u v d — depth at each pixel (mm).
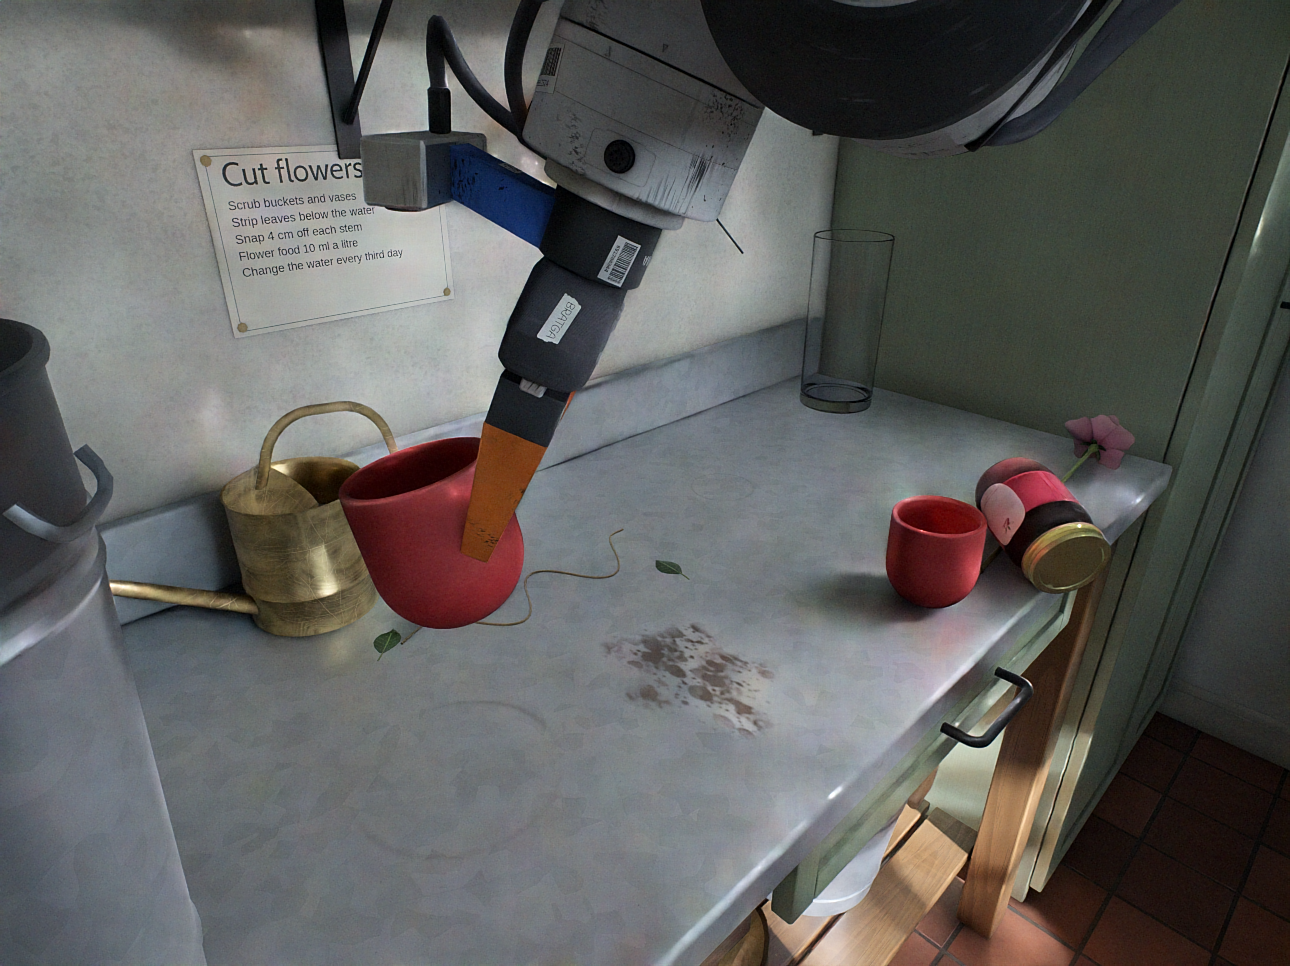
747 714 597
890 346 1269
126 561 678
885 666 647
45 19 550
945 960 1326
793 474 976
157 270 644
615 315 340
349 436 809
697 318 1126
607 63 283
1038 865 1371
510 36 306
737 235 1130
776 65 198
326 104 694
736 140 307
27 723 257
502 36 788
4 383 236
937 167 1131
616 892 463
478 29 769
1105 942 1355
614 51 281
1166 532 1153
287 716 594
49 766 268
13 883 266
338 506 653
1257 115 869
